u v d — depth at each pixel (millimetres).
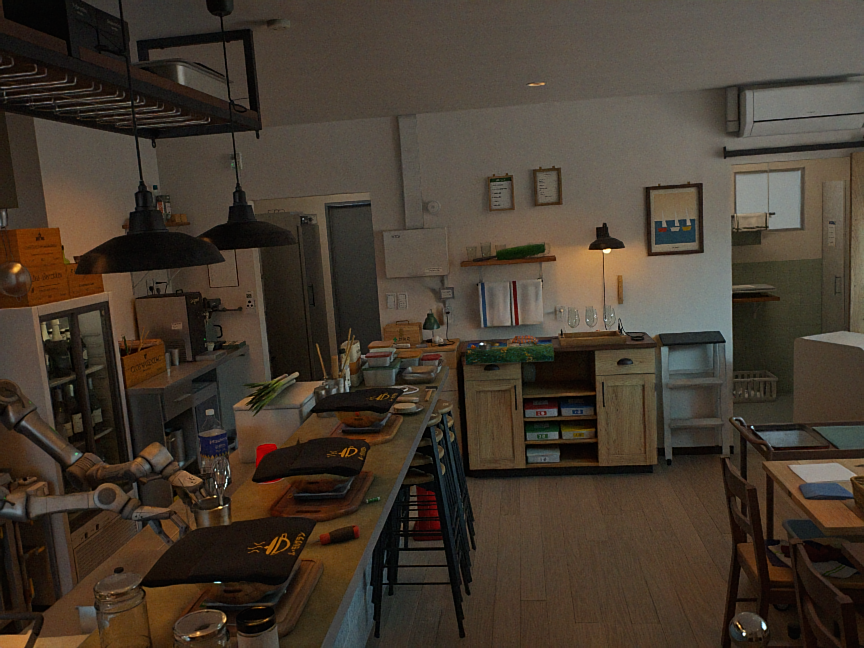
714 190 5139
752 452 5391
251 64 2737
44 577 3752
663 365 5223
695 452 5422
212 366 5001
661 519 4368
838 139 5001
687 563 3818
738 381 6642
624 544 4081
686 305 5278
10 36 1411
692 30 3245
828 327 6659
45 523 3683
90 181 4672
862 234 5027
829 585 1946
